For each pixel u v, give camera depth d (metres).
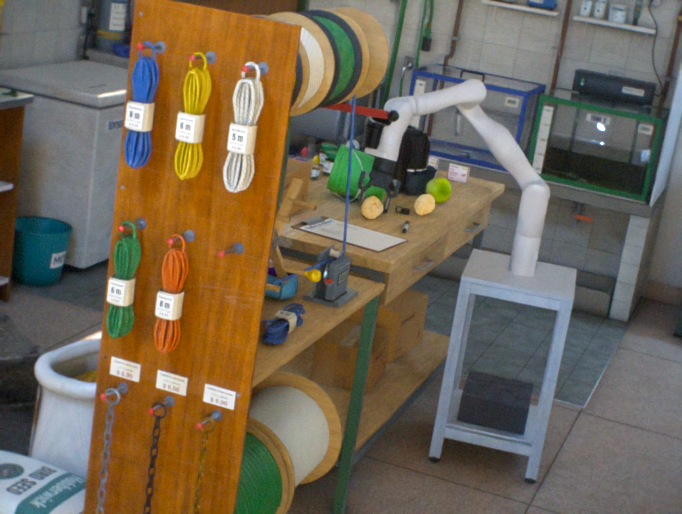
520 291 4.439
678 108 6.652
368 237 4.111
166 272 2.792
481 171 6.756
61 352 3.497
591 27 6.988
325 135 7.093
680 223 7.061
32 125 5.943
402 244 4.109
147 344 2.932
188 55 2.747
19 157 5.406
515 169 4.553
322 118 7.078
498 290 4.455
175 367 2.920
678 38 6.805
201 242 2.830
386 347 4.823
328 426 3.795
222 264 2.824
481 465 4.694
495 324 6.307
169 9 2.739
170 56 2.762
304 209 4.351
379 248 4.005
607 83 6.845
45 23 6.423
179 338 2.844
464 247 7.222
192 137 2.691
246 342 2.845
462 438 4.612
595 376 5.801
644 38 6.907
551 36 7.070
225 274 2.827
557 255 7.316
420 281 6.819
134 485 3.025
